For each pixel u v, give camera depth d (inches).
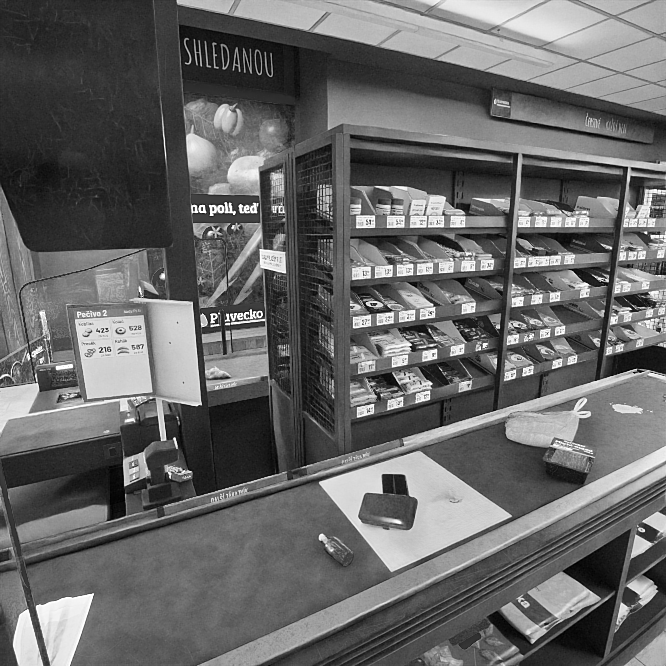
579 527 43.05
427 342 63.69
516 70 151.63
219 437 82.03
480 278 73.40
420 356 62.27
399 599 34.13
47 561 38.73
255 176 158.67
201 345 59.11
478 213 72.07
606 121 204.38
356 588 35.79
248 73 149.75
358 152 54.33
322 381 60.70
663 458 53.45
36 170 35.61
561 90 172.99
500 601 40.09
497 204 73.75
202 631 31.90
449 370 72.19
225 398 81.01
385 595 34.13
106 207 38.64
